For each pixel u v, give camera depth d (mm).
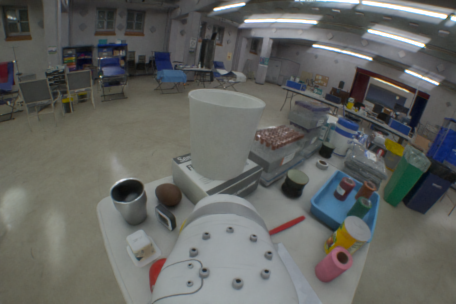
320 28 6799
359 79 8571
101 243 816
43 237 651
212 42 6393
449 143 2727
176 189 398
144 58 7013
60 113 2428
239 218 108
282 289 55
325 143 839
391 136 4657
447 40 2297
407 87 6422
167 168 1676
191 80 7273
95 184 1238
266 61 10043
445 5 1102
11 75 1830
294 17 6443
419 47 3631
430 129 6720
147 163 1680
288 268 303
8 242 493
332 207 488
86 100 3240
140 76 7745
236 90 6745
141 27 6705
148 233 325
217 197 172
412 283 703
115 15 5461
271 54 14098
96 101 3318
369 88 9691
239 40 10800
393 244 1078
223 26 9660
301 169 679
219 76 10877
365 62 9318
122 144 1902
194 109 335
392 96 8563
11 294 316
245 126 342
